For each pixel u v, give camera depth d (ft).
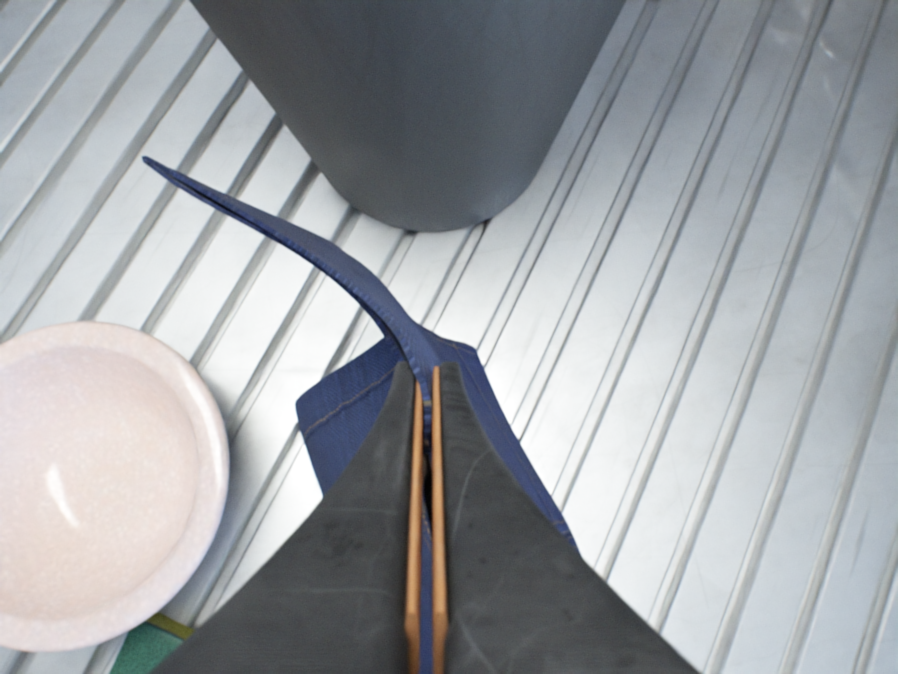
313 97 0.851
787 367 1.319
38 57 1.469
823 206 1.413
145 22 1.498
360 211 1.375
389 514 0.231
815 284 1.366
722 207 1.407
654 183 1.418
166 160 1.409
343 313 1.329
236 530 1.218
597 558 1.219
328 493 0.242
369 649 0.179
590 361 1.314
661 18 1.528
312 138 1.019
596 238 1.384
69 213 1.373
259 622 0.185
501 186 1.231
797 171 1.433
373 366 1.005
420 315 1.331
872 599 1.209
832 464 1.271
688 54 1.551
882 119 1.472
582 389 1.299
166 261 1.350
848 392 1.309
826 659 1.181
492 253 1.369
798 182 1.426
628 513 1.268
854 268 1.395
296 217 1.381
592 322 1.335
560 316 1.338
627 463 1.264
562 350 1.320
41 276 1.341
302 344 1.311
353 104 0.847
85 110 1.436
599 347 1.322
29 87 1.449
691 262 1.373
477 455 0.265
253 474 1.245
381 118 0.880
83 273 1.340
